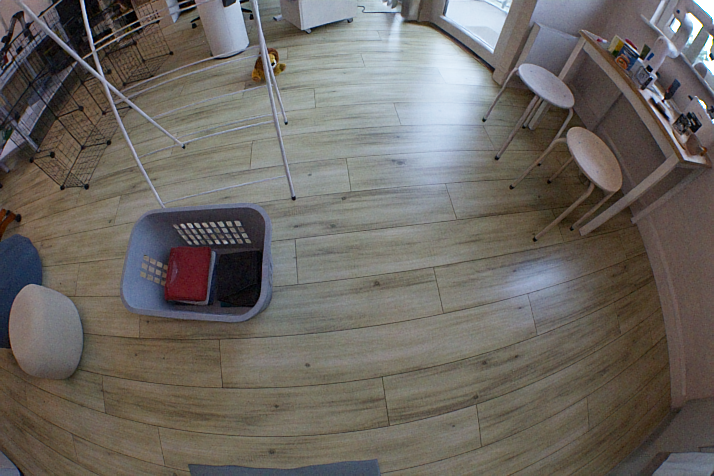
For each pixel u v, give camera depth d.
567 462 0.699
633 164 1.187
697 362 0.585
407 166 1.293
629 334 0.931
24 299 0.603
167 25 2.145
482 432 0.812
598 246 1.142
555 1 0.978
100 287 0.992
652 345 0.885
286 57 1.684
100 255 1.059
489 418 0.835
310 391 0.887
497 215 1.197
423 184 1.253
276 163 1.286
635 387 0.801
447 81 1.604
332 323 0.994
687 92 0.600
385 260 1.100
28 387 0.662
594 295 1.031
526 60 1.339
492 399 0.867
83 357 0.835
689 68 0.516
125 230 1.122
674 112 0.640
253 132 1.372
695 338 0.651
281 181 1.243
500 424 0.821
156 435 0.748
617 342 0.922
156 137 1.379
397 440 0.813
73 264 1.026
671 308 0.889
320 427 0.831
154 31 2.143
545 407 0.833
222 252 1.091
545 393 0.859
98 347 0.871
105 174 1.272
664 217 0.978
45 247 1.052
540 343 0.952
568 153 1.405
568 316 0.995
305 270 1.076
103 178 1.259
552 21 1.115
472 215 1.193
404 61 1.681
